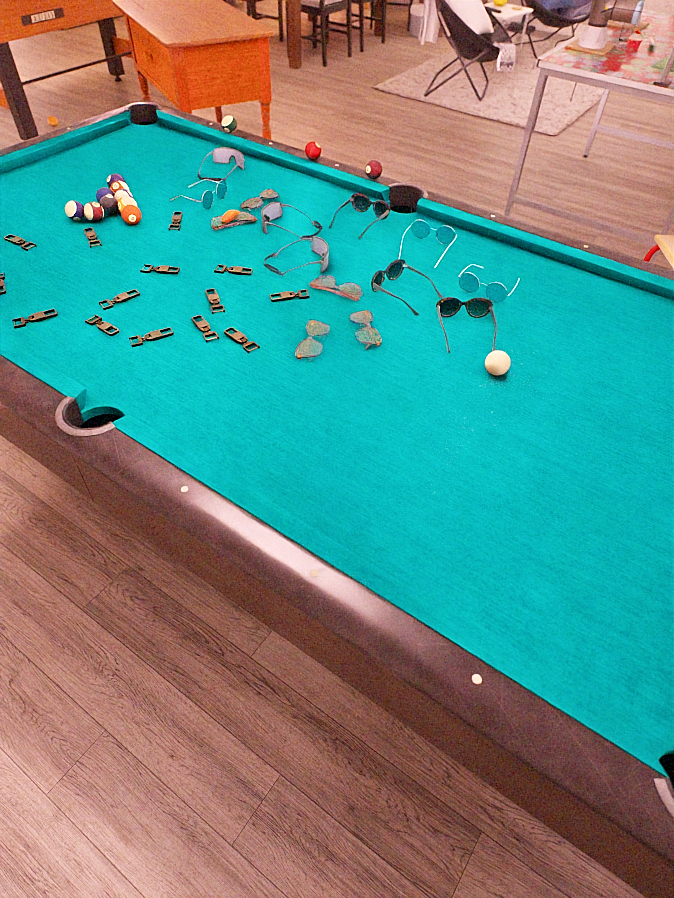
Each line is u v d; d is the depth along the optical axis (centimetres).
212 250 168.4
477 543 104.6
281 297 152.4
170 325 144.3
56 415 116.6
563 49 284.0
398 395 129.9
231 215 176.4
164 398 127.0
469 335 145.2
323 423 123.4
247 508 103.3
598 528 107.6
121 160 207.0
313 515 107.6
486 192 366.6
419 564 101.4
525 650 91.7
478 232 179.1
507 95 485.4
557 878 133.4
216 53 278.7
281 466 115.2
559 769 77.5
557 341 144.7
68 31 576.9
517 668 85.6
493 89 493.4
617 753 78.4
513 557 102.9
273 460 116.2
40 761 146.2
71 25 371.9
